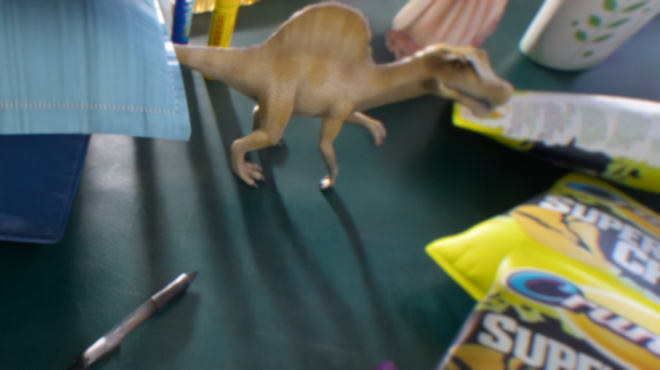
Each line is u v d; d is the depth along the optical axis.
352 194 0.429
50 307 0.374
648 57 0.506
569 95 0.432
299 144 0.469
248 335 0.355
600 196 0.383
